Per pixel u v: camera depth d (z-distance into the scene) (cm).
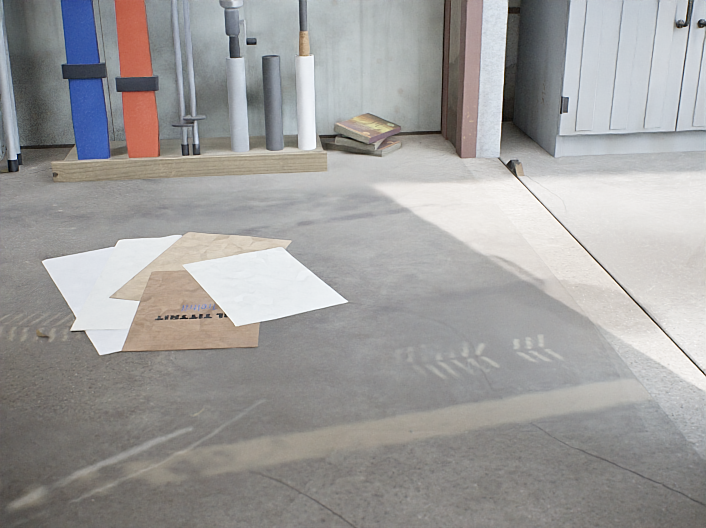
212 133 241.4
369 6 232.8
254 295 147.8
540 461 104.3
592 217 183.2
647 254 164.0
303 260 163.0
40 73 230.4
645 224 179.0
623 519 94.5
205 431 110.9
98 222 183.4
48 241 173.4
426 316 140.7
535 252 165.5
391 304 145.0
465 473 102.3
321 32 234.1
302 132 226.4
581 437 108.8
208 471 103.1
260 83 237.2
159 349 130.9
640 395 117.8
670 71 217.8
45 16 225.2
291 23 232.4
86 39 210.8
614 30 212.4
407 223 180.9
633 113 221.0
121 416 114.3
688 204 190.2
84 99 215.4
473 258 163.1
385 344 131.9
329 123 243.8
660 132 226.6
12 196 200.1
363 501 97.7
